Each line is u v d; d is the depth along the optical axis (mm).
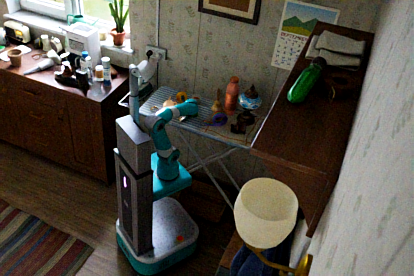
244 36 2450
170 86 2930
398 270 267
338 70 1281
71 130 3014
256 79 2583
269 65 2487
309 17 2205
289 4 2213
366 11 2072
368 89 950
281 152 974
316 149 988
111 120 2911
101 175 3163
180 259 2640
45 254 2739
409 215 285
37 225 2910
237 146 2394
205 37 2572
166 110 2059
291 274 1409
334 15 2142
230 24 2445
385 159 444
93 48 2848
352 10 2099
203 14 2486
